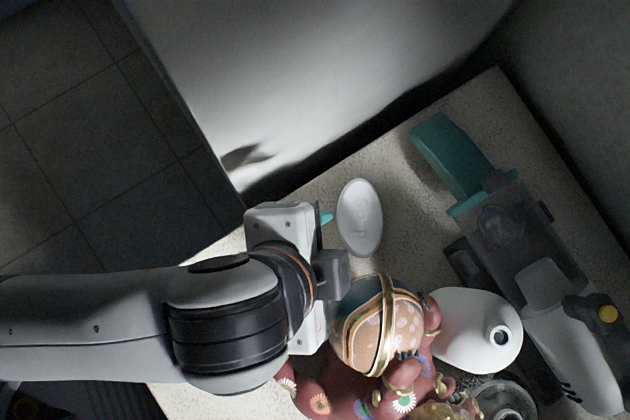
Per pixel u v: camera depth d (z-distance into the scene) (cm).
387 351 56.9
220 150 47.2
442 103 77.8
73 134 164.2
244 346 35.1
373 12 38.0
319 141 72.5
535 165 77.8
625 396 65.9
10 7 162.3
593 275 77.0
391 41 47.8
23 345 40.5
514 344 60.1
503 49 78.8
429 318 60.9
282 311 37.5
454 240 76.4
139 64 166.9
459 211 68.5
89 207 162.7
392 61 55.1
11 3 161.1
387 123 97.2
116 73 166.3
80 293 39.8
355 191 73.1
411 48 54.8
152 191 164.1
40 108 164.3
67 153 163.7
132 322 37.9
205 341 34.9
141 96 166.1
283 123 51.7
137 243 162.6
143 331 37.9
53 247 161.3
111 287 39.0
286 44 33.8
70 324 39.0
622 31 57.9
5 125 163.4
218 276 35.5
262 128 48.8
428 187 76.8
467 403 63.7
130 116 165.5
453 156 70.6
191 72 29.4
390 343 56.7
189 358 35.6
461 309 61.7
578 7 61.5
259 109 42.9
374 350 57.1
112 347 38.1
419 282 75.6
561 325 66.2
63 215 162.2
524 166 77.7
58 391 133.3
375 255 75.6
